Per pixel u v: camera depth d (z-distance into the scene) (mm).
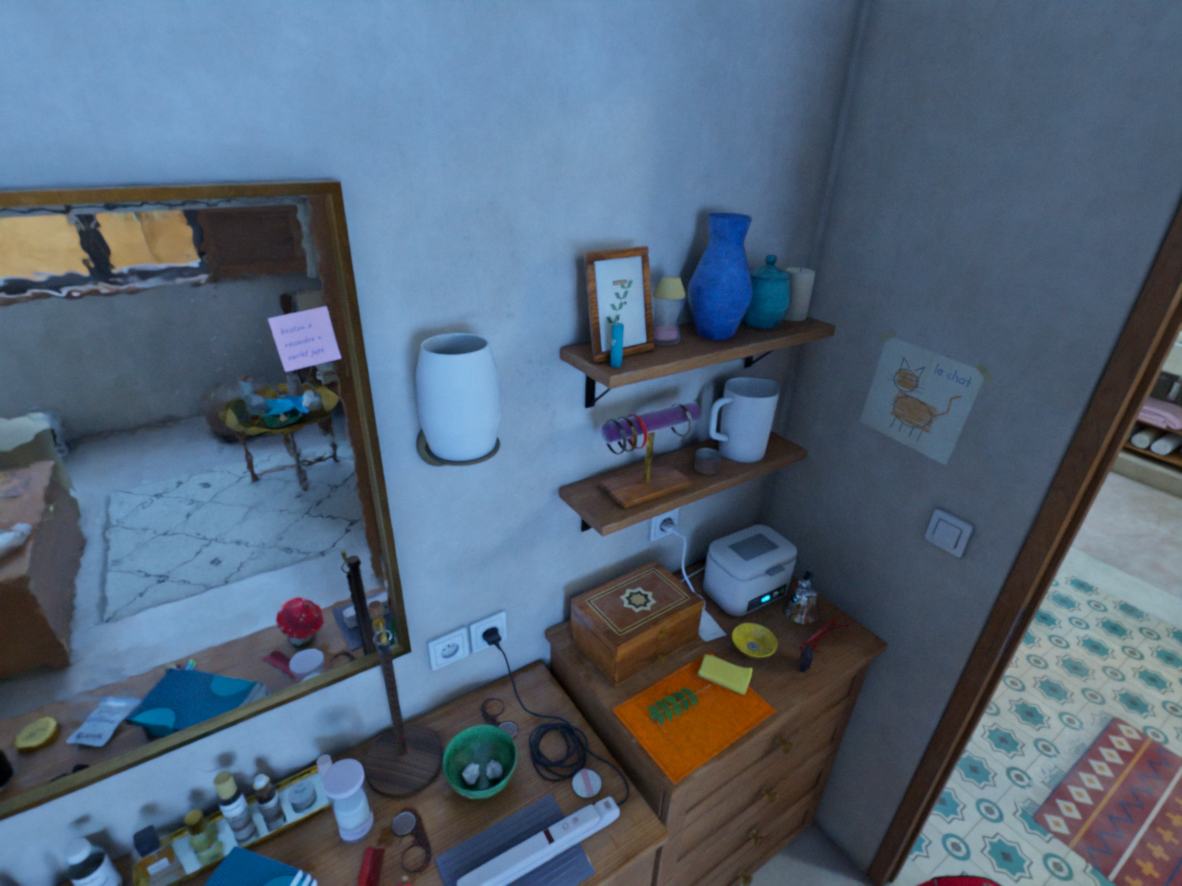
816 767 1529
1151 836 1819
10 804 858
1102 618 2665
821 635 1400
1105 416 993
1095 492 1067
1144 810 1893
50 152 624
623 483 1224
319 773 1107
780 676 1292
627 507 1169
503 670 1376
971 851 1782
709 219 1071
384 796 1125
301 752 1147
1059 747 2095
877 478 1383
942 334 1183
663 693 1242
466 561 1179
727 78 1052
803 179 1259
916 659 1409
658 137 1025
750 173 1171
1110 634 2580
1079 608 2718
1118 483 3712
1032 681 2347
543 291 1026
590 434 1223
